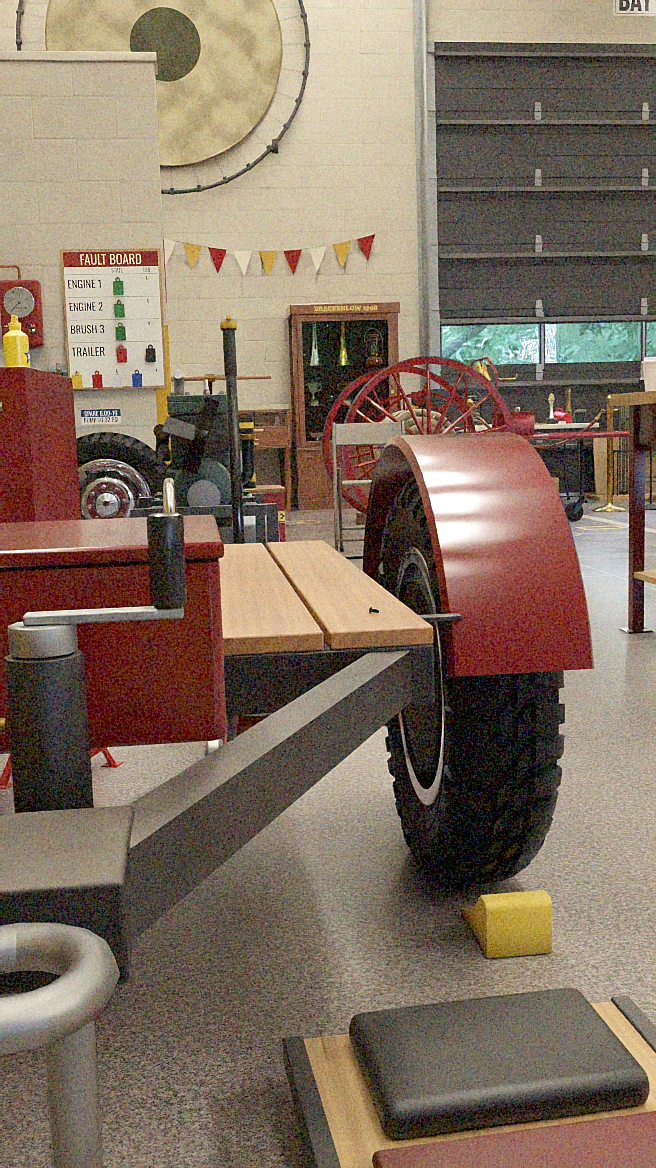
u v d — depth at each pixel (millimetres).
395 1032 1242
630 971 1607
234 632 1319
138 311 5788
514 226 11097
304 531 8618
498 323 11202
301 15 10565
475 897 1874
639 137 11133
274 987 1593
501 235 11093
